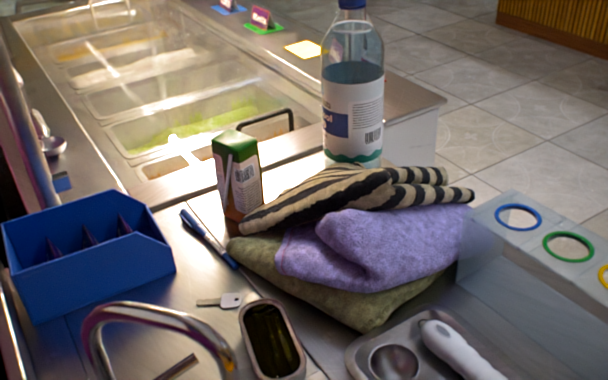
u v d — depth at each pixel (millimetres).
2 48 628
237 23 1435
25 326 636
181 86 1434
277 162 893
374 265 570
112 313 366
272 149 921
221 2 1544
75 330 627
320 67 1180
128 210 740
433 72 3264
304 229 685
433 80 3177
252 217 706
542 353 568
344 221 600
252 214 715
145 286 678
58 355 600
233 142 704
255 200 744
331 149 799
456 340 552
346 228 596
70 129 1016
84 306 654
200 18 1554
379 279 572
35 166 704
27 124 677
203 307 645
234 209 753
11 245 675
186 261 710
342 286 590
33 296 617
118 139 1203
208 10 1535
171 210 800
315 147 921
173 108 1239
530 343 579
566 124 2702
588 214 2146
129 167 1054
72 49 1629
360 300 590
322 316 624
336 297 600
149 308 361
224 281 678
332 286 597
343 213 607
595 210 2163
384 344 555
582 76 3113
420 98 1040
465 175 2399
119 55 1514
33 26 1584
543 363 559
